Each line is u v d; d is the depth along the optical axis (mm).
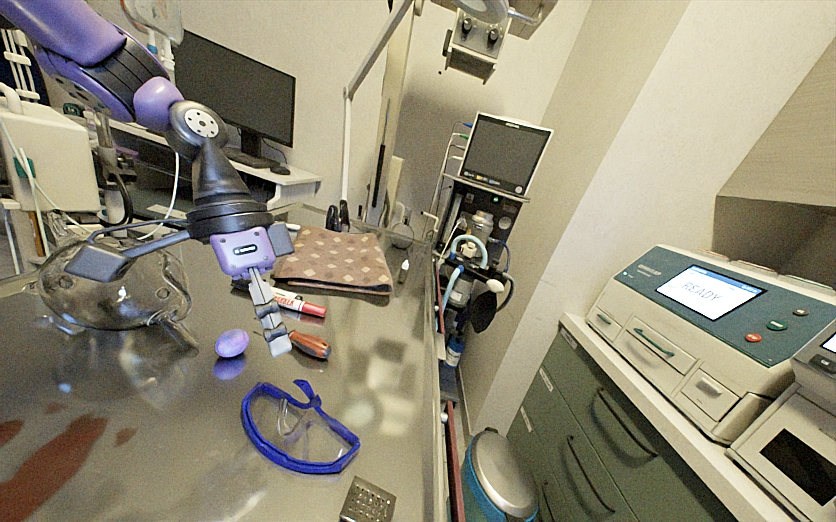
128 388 321
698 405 715
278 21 1500
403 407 385
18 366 317
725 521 612
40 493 240
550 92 1566
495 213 1222
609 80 1078
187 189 1566
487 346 1477
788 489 573
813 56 874
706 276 816
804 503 553
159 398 318
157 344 376
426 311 639
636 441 765
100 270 229
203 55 1318
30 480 245
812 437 560
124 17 1532
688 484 676
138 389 322
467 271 1032
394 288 699
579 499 934
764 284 718
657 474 737
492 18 673
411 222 1833
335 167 1726
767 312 682
